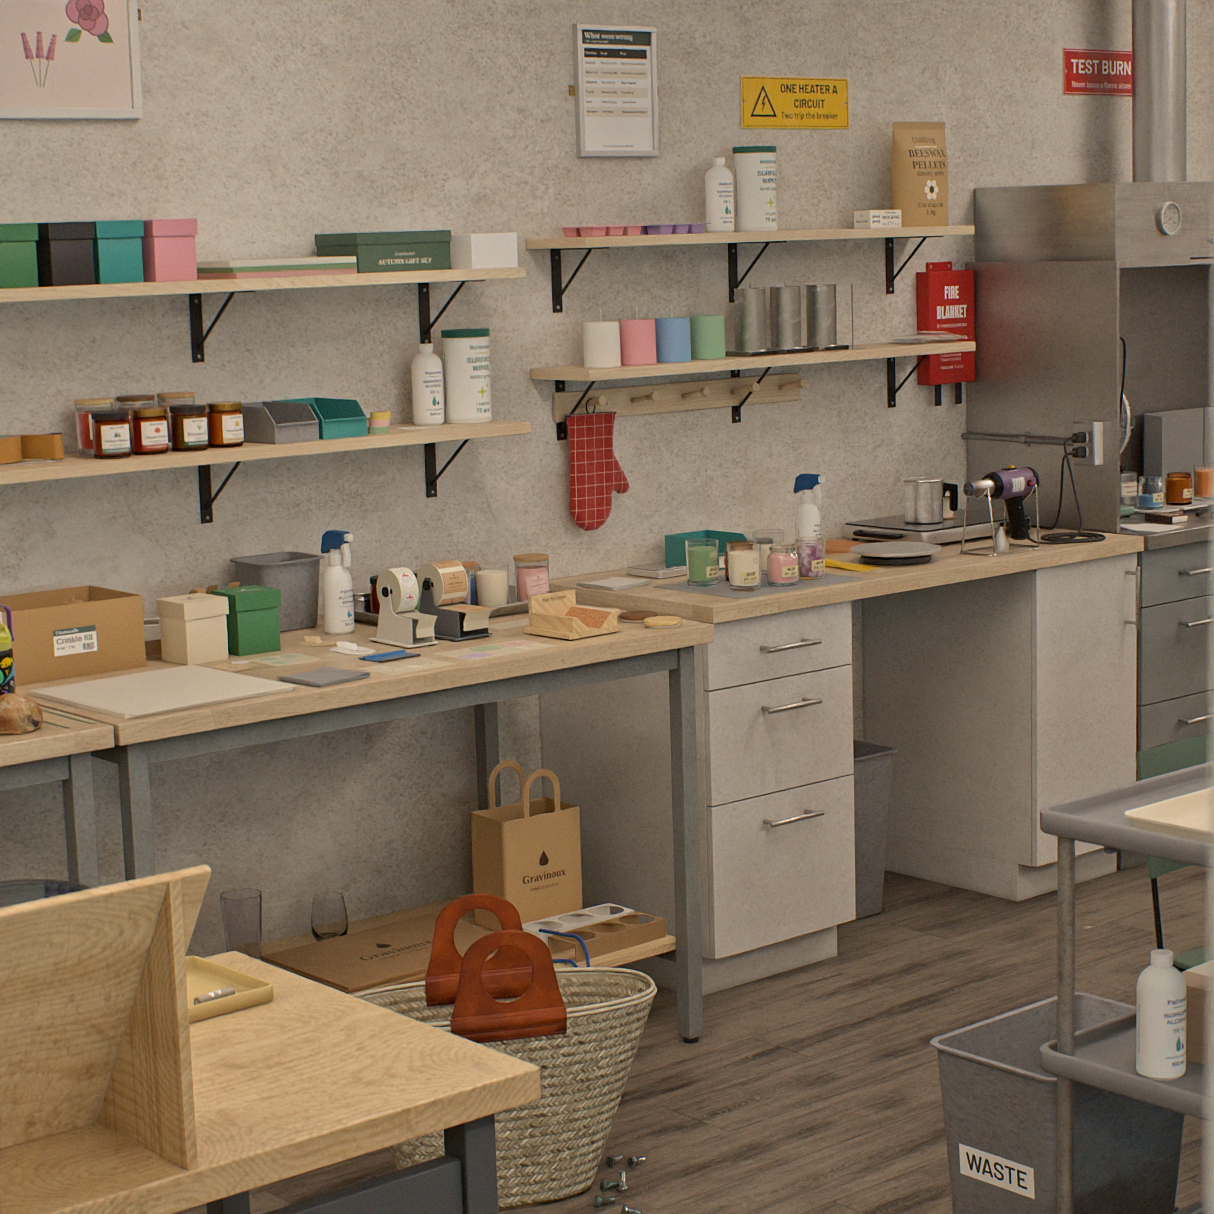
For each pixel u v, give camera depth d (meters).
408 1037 2.662
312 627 5.235
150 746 4.324
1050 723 6.175
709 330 5.903
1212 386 7.459
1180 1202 4.312
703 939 5.516
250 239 5.236
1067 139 6.922
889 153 6.464
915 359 6.603
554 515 5.849
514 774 5.846
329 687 4.530
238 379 5.251
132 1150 2.349
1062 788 6.231
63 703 4.448
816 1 6.241
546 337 5.781
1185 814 3.493
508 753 5.828
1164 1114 3.852
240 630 4.892
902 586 5.743
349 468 5.457
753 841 5.537
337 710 4.574
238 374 5.249
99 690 4.521
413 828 5.668
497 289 5.675
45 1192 2.249
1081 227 6.421
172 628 4.831
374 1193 2.478
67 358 4.985
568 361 5.831
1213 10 7.299
